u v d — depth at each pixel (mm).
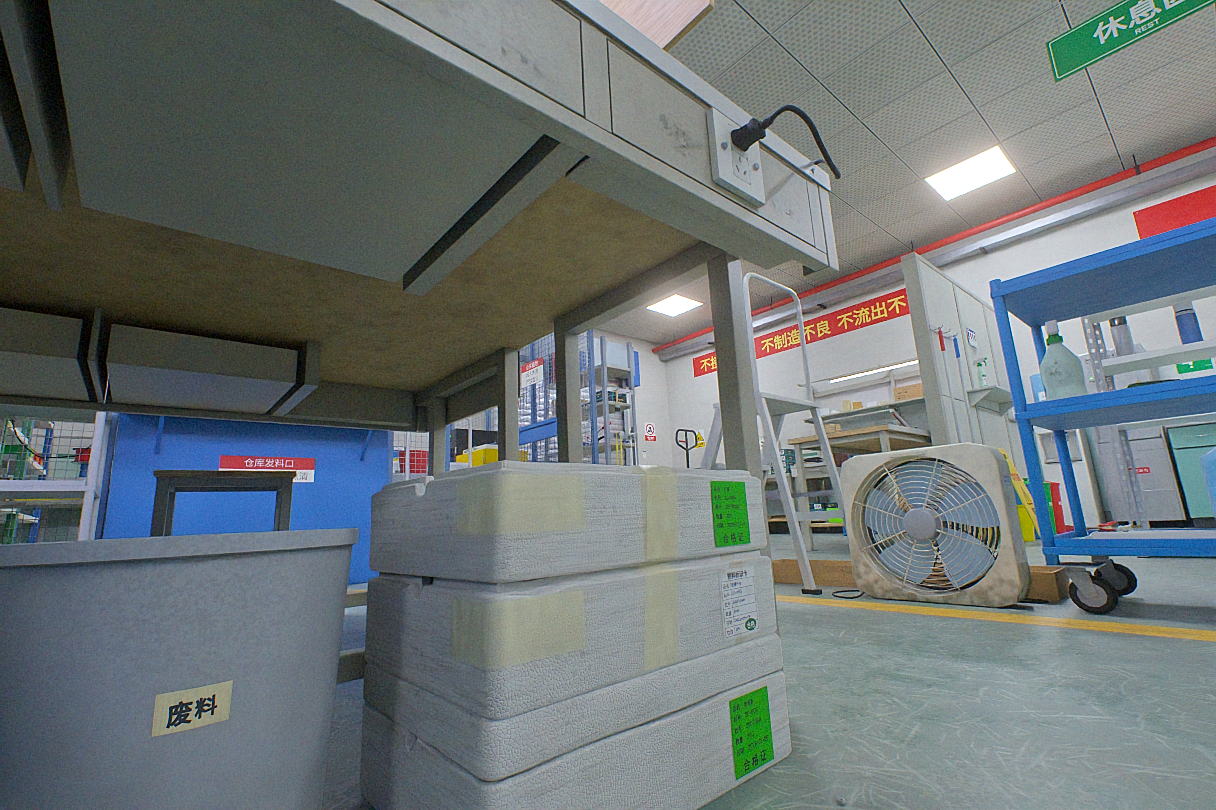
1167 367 4607
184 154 492
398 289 1023
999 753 605
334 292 1023
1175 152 4463
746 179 611
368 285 1001
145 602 336
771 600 660
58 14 358
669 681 521
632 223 835
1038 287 1419
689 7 1035
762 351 7705
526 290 1055
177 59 395
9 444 2993
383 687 558
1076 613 1310
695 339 8699
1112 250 1298
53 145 493
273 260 893
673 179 534
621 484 530
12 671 322
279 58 398
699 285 6888
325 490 2947
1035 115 4145
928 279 4071
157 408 1389
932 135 4307
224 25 371
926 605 1504
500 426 1358
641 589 521
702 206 576
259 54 394
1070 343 5115
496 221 617
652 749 493
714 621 583
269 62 401
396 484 621
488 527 442
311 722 408
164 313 1080
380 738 551
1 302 998
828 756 617
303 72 411
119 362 1053
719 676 567
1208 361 4433
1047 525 1342
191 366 1126
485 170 534
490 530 440
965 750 616
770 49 3429
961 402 4044
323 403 1597
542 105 435
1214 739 616
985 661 953
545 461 4834
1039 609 1378
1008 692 795
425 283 764
